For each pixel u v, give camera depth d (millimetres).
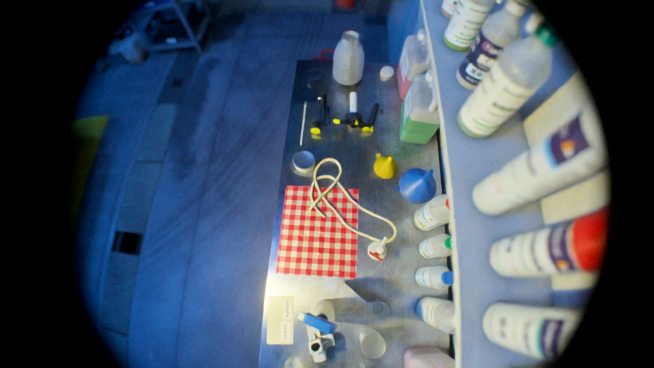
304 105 1012
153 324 1496
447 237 683
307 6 2462
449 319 576
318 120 947
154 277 1595
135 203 1763
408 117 835
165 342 1462
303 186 899
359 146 953
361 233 837
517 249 316
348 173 917
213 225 1717
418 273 772
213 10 2481
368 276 803
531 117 439
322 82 1050
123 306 1523
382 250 766
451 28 488
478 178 424
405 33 1581
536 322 247
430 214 712
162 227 1708
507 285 367
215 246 1671
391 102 1019
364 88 1041
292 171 918
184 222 1722
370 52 2238
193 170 1850
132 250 1856
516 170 302
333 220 860
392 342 739
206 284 1590
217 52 2246
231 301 1560
